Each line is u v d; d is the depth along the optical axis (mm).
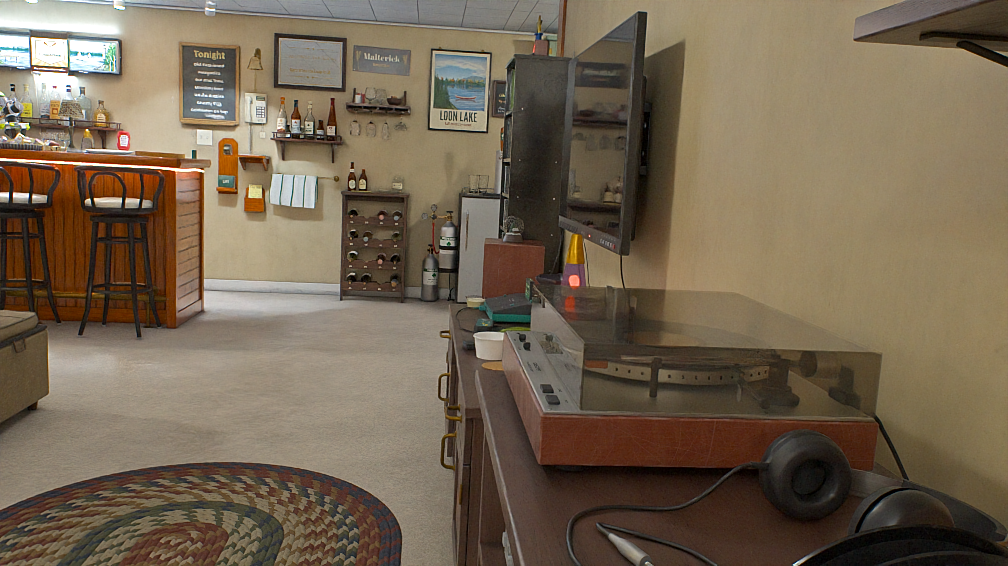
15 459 2892
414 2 5645
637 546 720
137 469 2841
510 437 993
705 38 1868
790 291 1385
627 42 2069
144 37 6343
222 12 6358
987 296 904
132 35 6333
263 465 2940
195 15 6355
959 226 956
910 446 1034
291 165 6583
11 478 2727
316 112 6543
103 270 5190
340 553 2313
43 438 3111
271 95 6492
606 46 2317
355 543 2375
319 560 2266
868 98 1164
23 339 3231
